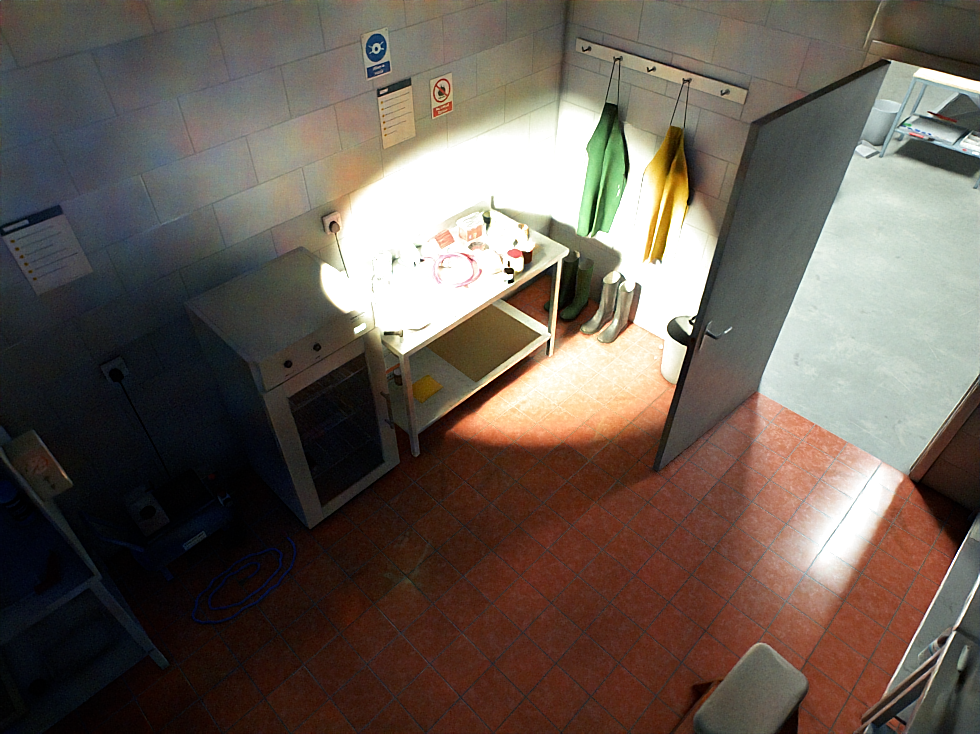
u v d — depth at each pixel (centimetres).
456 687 286.0
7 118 210.1
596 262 458.0
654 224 397.1
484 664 293.1
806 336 450.9
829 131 269.7
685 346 390.8
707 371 330.9
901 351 439.9
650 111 367.5
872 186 598.8
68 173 230.9
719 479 365.1
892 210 568.9
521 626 305.5
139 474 318.5
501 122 380.7
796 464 372.5
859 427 392.1
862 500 355.0
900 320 463.0
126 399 292.8
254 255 304.0
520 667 292.1
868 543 336.2
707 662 293.5
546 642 300.1
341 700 282.2
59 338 257.5
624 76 368.1
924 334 452.2
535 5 353.9
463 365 402.1
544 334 422.6
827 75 293.9
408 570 325.9
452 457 376.4
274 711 279.0
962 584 298.6
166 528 304.8
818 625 305.4
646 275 431.0
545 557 331.0
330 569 326.3
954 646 209.0
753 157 237.2
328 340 274.9
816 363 431.7
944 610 289.8
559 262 384.4
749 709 219.4
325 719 276.7
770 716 217.8
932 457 349.1
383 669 291.5
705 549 334.0
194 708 279.8
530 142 409.1
